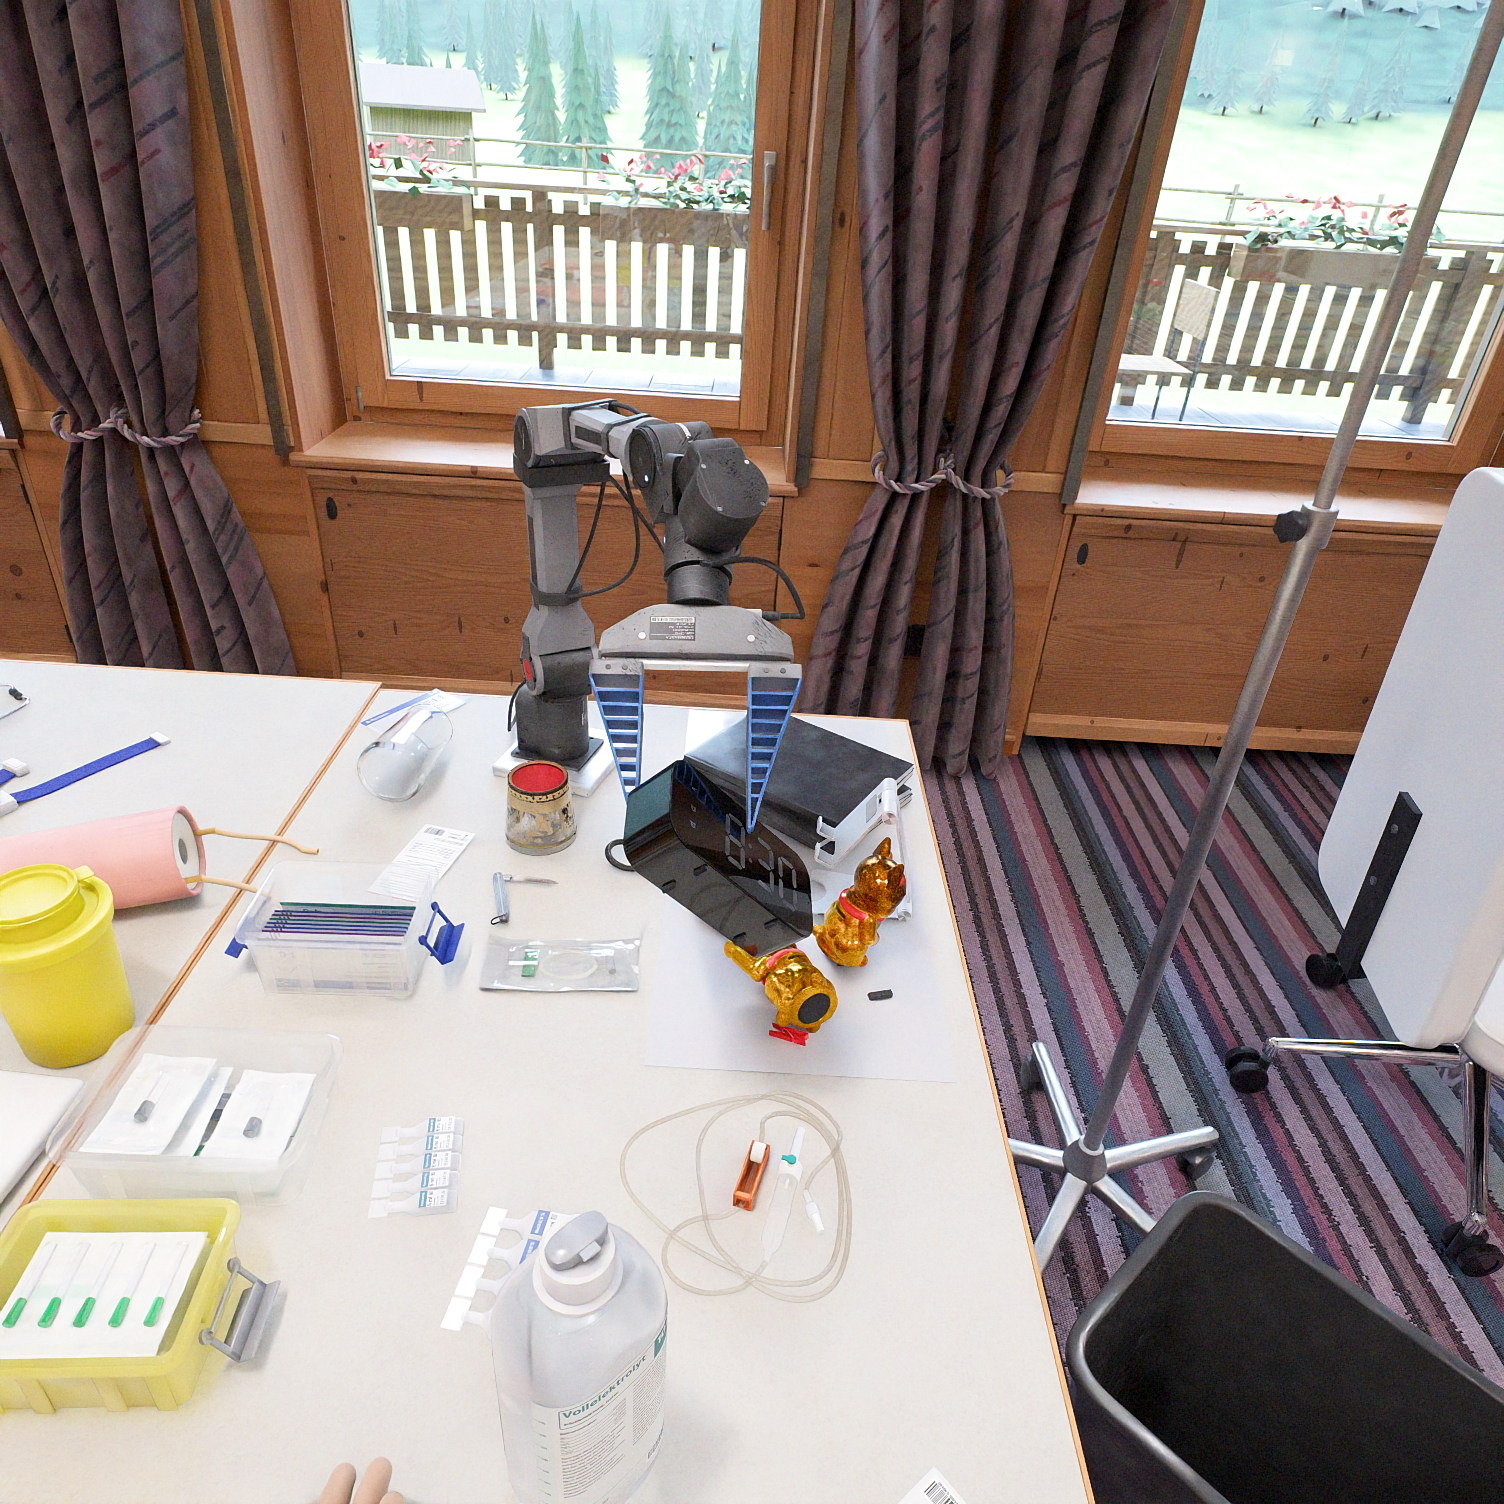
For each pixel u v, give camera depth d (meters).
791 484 2.443
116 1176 0.770
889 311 2.091
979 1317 0.727
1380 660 2.664
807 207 2.174
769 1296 0.731
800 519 2.502
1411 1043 1.491
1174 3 1.801
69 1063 0.862
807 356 2.266
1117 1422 0.900
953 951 1.050
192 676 1.450
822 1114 0.868
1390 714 1.648
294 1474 0.621
